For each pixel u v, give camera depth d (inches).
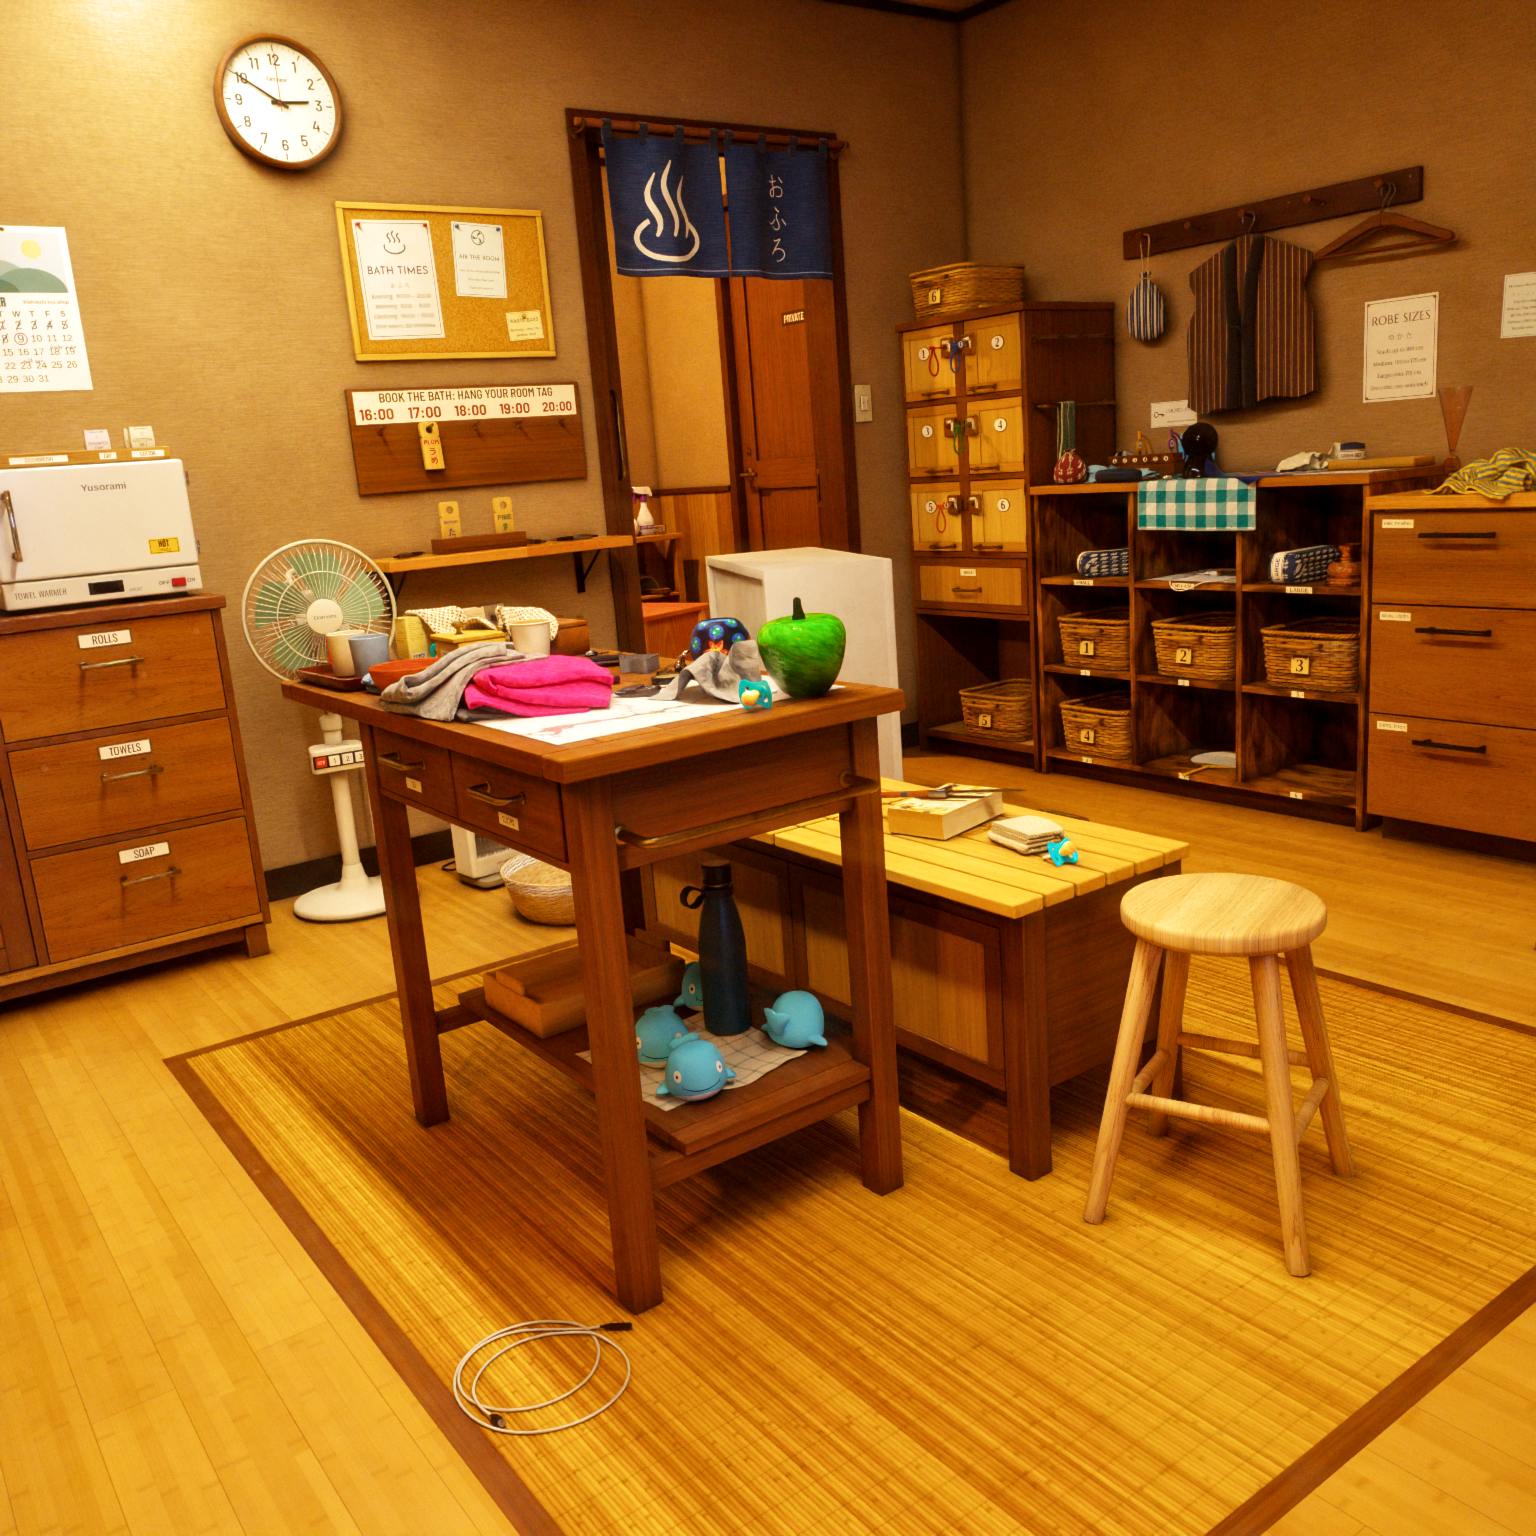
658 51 153.69
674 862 102.51
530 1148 84.81
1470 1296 63.76
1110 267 166.58
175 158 126.22
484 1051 99.92
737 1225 74.46
